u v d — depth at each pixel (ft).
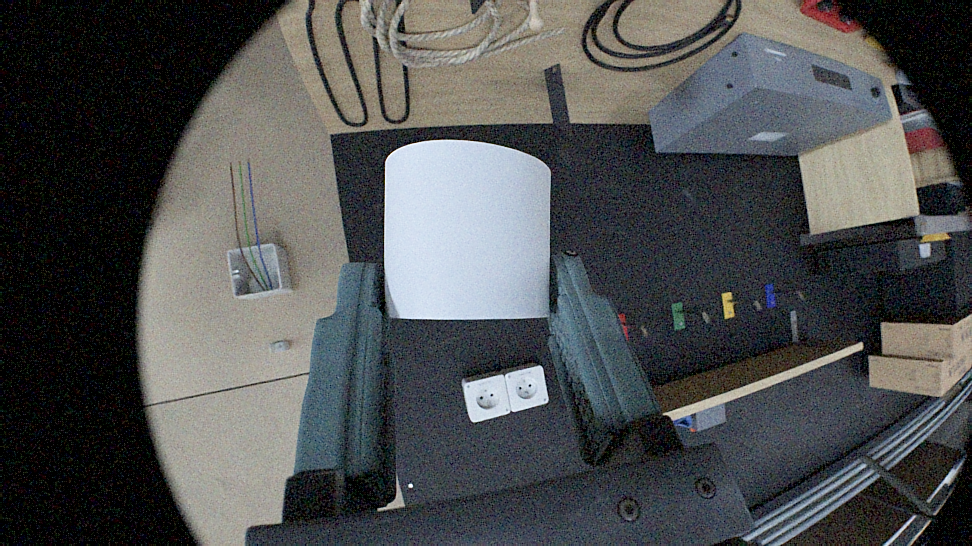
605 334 0.357
